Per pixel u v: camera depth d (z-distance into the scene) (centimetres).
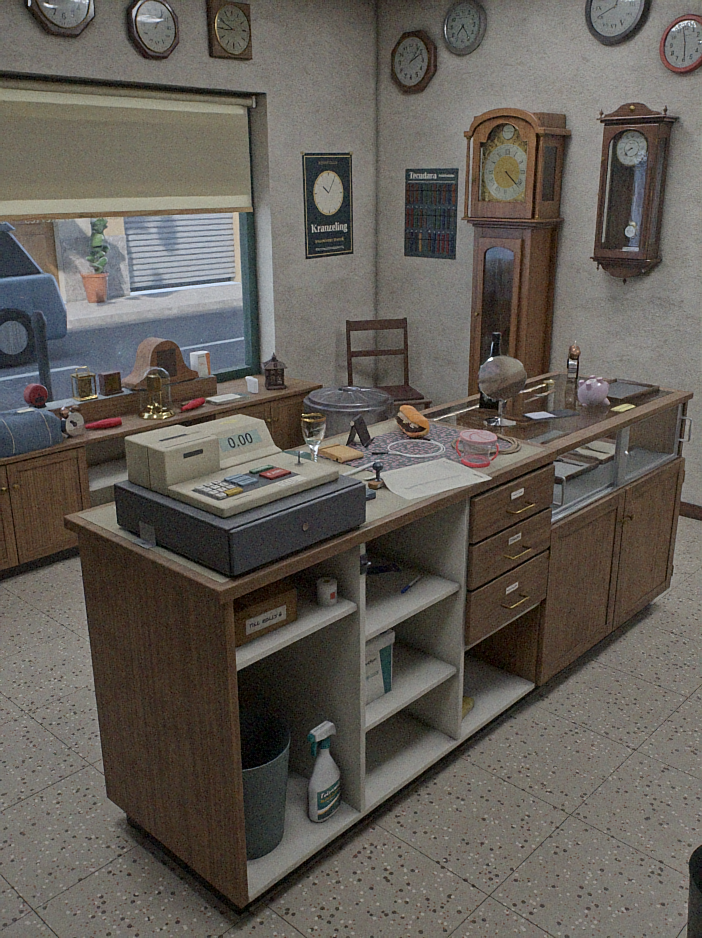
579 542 293.8
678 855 233.2
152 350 450.1
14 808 251.4
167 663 203.0
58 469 396.5
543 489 266.7
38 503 392.8
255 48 465.3
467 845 236.9
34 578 395.6
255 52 465.8
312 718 239.4
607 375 476.7
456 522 244.4
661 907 216.7
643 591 344.8
